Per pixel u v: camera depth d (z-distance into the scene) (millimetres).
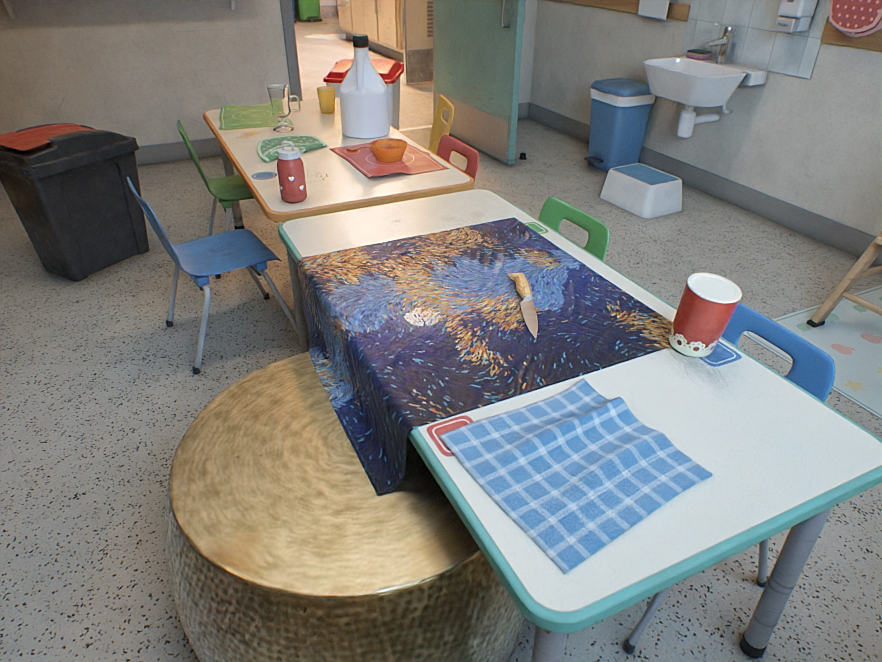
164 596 1244
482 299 1232
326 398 1147
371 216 1587
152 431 1651
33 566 1301
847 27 2298
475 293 1251
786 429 916
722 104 2746
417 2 5026
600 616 679
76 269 2321
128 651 1149
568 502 787
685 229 2780
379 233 1498
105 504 1442
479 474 833
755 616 1106
